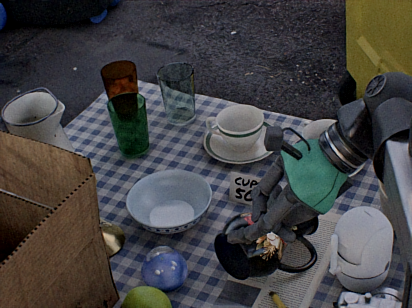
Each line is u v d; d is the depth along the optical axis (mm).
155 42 3248
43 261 890
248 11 3394
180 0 3554
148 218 1219
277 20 3299
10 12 3442
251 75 2957
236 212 1219
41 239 870
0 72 3191
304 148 874
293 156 864
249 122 1361
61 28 3455
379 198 1209
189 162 1335
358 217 998
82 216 940
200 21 3361
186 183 1250
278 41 3150
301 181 854
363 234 985
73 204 909
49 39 3381
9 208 1095
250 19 3330
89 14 3372
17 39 3420
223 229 1081
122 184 1305
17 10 3420
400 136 741
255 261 1044
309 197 853
